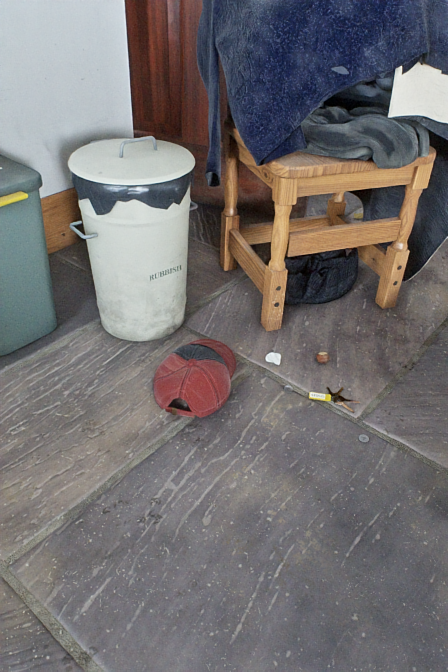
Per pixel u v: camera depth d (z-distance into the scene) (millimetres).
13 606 859
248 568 922
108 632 832
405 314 1559
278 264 1351
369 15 1042
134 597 876
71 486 1043
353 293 1640
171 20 1774
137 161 1176
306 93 1107
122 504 1015
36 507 1004
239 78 1182
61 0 1480
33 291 1321
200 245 1855
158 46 1829
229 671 795
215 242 1873
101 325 1466
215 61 1289
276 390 1282
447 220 1501
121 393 1255
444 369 1367
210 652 815
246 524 990
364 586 905
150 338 1410
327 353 1400
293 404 1246
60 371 1309
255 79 1149
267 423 1195
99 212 1184
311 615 864
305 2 1058
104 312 1396
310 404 1248
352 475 1089
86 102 1667
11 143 1533
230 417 1205
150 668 795
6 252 1215
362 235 1399
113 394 1251
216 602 874
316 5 1045
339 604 879
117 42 1666
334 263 1548
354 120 1269
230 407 1231
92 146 1266
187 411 1188
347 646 829
